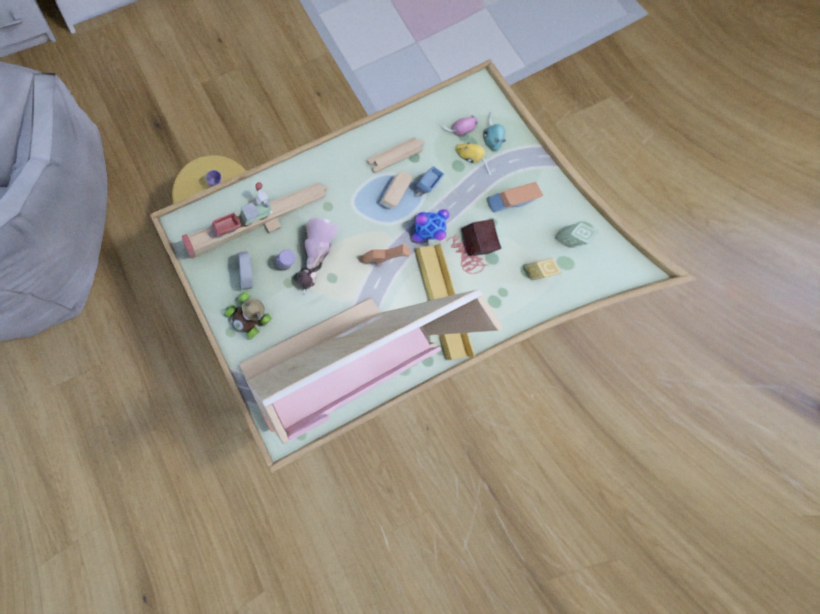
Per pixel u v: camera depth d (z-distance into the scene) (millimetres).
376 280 1037
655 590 1386
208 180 1298
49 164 1167
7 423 1414
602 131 1691
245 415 950
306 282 988
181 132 1661
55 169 1166
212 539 1353
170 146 1647
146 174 1619
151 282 1527
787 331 1544
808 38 1741
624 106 1711
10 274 1026
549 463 1431
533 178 1105
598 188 1642
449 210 1082
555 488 1418
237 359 988
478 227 1021
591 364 1502
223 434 1420
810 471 1467
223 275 1031
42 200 1097
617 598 1376
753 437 1477
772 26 1754
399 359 671
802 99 1700
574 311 1021
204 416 1431
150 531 1354
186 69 1723
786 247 1599
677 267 1047
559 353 1507
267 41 1760
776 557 1422
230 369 983
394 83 1721
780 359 1526
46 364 1457
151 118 1671
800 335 1543
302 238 1057
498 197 1052
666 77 1731
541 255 1061
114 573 1330
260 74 1726
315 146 1113
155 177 1617
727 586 1401
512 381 1481
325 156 1107
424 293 1033
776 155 1663
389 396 978
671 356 1517
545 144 1117
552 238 1071
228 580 1332
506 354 1501
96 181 1368
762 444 1475
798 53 1732
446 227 1019
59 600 1319
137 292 1518
